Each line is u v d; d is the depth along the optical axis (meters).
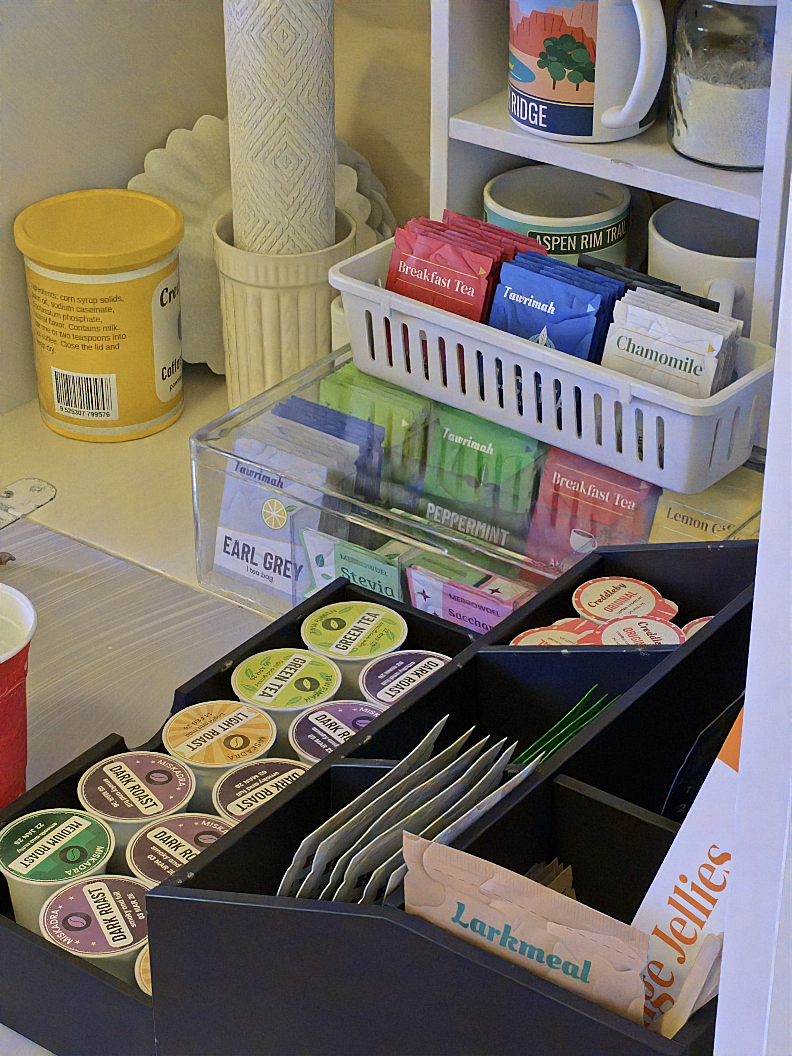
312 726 1.068
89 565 1.301
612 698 0.958
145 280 1.377
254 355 1.393
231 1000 0.855
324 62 1.320
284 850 0.918
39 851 0.991
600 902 0.865
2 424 1.444
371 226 1.470
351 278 1.263
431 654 1.119
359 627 1.138
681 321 1.180
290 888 0.835
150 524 1.340
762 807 0.564
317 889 0.833
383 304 1.248
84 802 1.020
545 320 1.224
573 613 1.058
